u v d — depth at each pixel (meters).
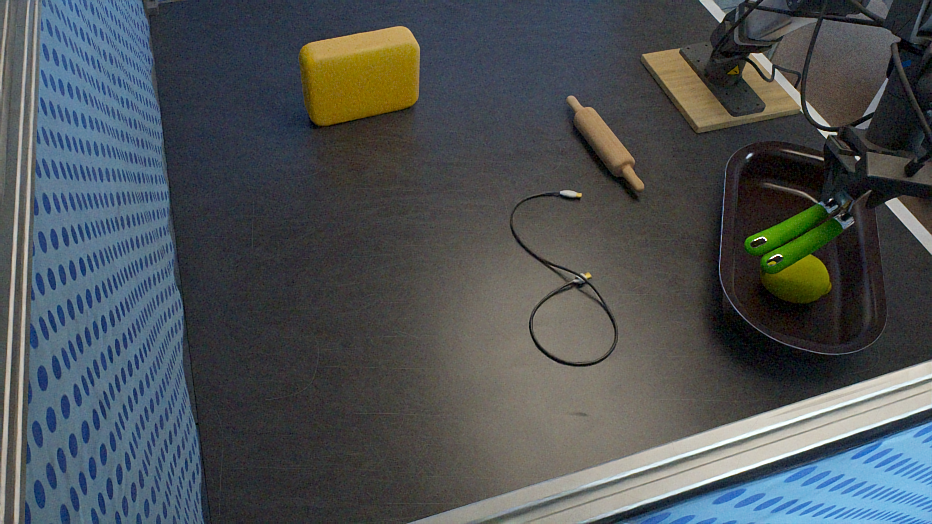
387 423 0.892
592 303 1.023
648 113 1.289
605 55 1.389
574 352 0.971
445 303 1.008
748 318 0.935
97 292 0.554
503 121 1.252
